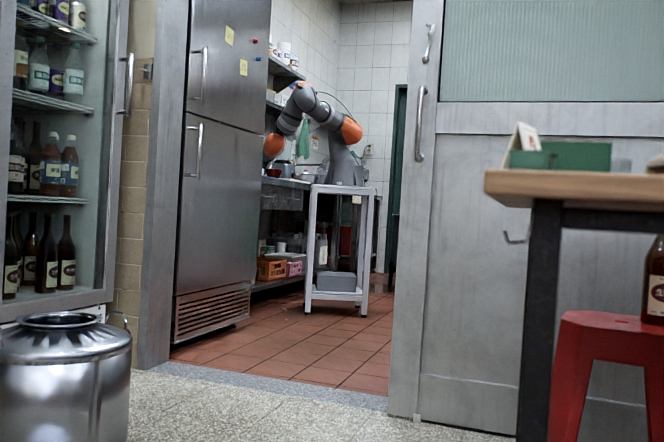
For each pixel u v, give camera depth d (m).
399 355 1.931
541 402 0.657
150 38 2.300
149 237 2.294
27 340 1.417
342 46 6.611
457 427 1.891
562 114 1.773
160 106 2.286
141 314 2.306
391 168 6.425
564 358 1.335
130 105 2.192
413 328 1.916
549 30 1.798
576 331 1.314
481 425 1.848
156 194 2.298
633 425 1.711
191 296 2.613
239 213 2.966
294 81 4.968
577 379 1.293
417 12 1.912
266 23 3.119
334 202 4.919
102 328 1.558
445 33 1.899
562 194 0.609
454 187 1.891
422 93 1.855
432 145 1.896
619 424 1.723
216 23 2.638
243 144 2.959
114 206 2.233
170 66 2.332
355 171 3.809
